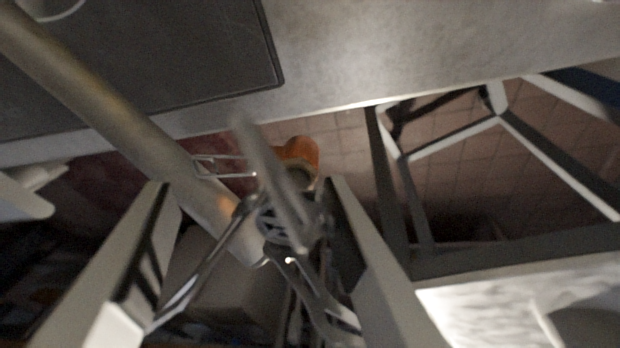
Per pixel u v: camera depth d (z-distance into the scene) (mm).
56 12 169
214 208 110
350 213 63
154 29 168
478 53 159
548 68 162
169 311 54
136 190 1728
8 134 254
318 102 195
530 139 736
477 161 1255
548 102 1022
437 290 368
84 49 184
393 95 184
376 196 1513
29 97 220
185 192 106
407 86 178
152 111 214
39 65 92
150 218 54
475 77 169
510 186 1342
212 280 1376
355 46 164
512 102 1035
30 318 4321
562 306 351
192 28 165
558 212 1434
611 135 1095
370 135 780
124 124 99
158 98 204
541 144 706
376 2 147
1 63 201
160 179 104
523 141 768
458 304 392
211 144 1360
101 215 2038
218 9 155
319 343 1184
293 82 186
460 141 1187
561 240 314
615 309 338
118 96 103
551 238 321
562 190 1323
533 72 165
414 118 1132
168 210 62
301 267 69
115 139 100
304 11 154
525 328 420
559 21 146
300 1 151
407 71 171
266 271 1511
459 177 1339
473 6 144
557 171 658
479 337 478
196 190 107
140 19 165
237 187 1585
